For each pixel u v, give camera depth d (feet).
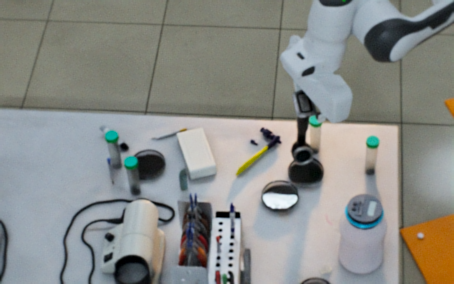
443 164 12.077
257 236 8.479
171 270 7.778
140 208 8.132
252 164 8.956
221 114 12.704
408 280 11.103
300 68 7.111
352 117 12.588
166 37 13.589
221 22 13.727
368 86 12.899
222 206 8.685
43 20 13.896
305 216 8.586
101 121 9.338
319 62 7.123
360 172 8.854
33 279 8.303
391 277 8.181
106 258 8.225
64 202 8.778
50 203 8.777
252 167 8.935
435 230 11.446
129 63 13.317
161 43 13.523
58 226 8.623
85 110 12.834
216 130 9.216
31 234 8.582
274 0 13.954
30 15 13.960
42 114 9.420
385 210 8.592
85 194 8.823
